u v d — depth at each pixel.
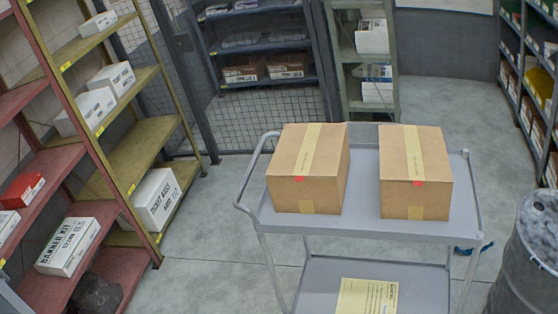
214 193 2.834
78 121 1.732
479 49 2.783
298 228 1.261
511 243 1.263
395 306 1.775
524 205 1.230
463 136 2.600
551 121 1.758
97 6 2.084
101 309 2.137
